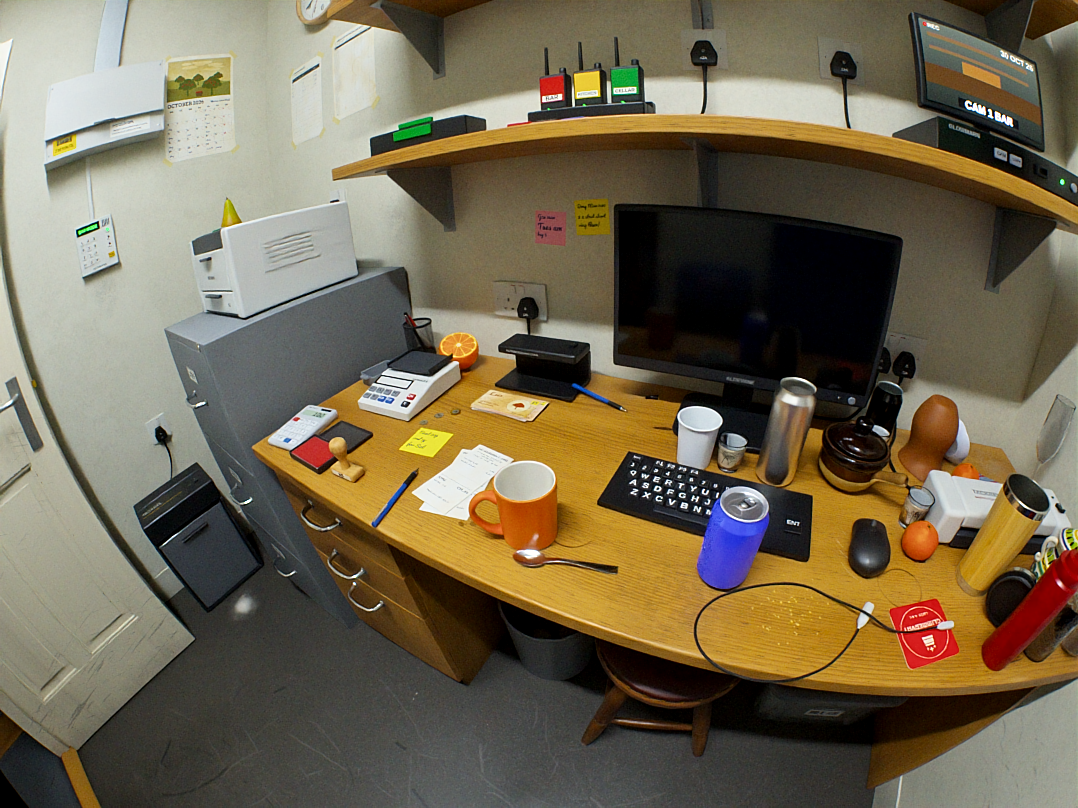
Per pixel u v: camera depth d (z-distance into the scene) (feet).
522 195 2.852
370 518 1.833
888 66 1.376
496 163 2.819
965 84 0.927
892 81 1.412
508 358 3.569
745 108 1.946
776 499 1.757
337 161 3.485
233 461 2.770
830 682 0.957
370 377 3.058
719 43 1.786
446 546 1.690
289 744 2.165
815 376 2.057
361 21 2.106
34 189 1.242
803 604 1.272
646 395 2.844
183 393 3.574
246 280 2.375
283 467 2.175
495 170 2.849
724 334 2.219
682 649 1.199
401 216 3.425
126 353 2.811
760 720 2.467
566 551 1.659
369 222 3.630
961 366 1.875
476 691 2.986
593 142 1.984
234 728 2.106
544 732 2.630
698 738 2.170
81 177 1.775
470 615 2.914
